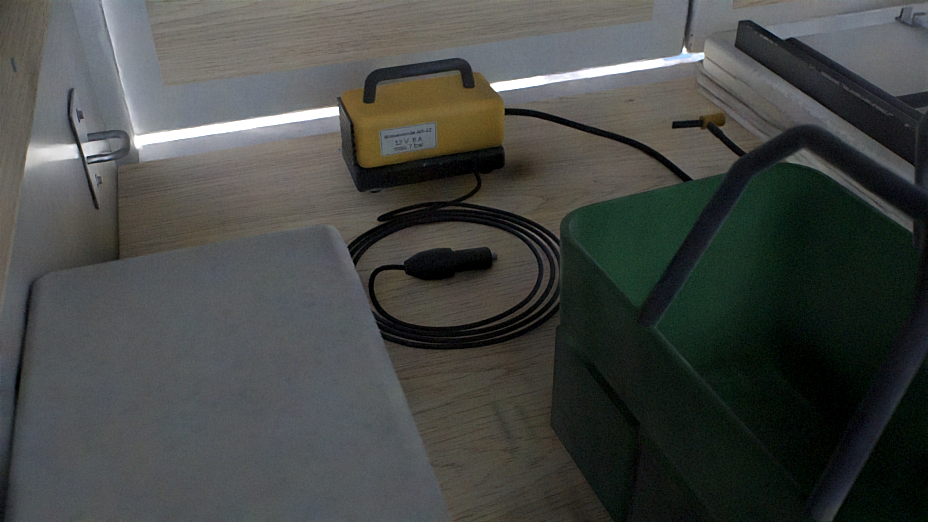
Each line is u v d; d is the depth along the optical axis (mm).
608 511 582
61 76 743
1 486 367
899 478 602
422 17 1080
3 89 497
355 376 412
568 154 1018
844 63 1090
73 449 378
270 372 415
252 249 498
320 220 913
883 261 577
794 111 969
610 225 599
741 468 428
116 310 455
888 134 876
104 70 954
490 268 840
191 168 1005
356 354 424
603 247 606
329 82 1092
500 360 735
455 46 1114
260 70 1055
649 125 1074
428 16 1082
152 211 932
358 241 876
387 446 376
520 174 983
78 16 916
